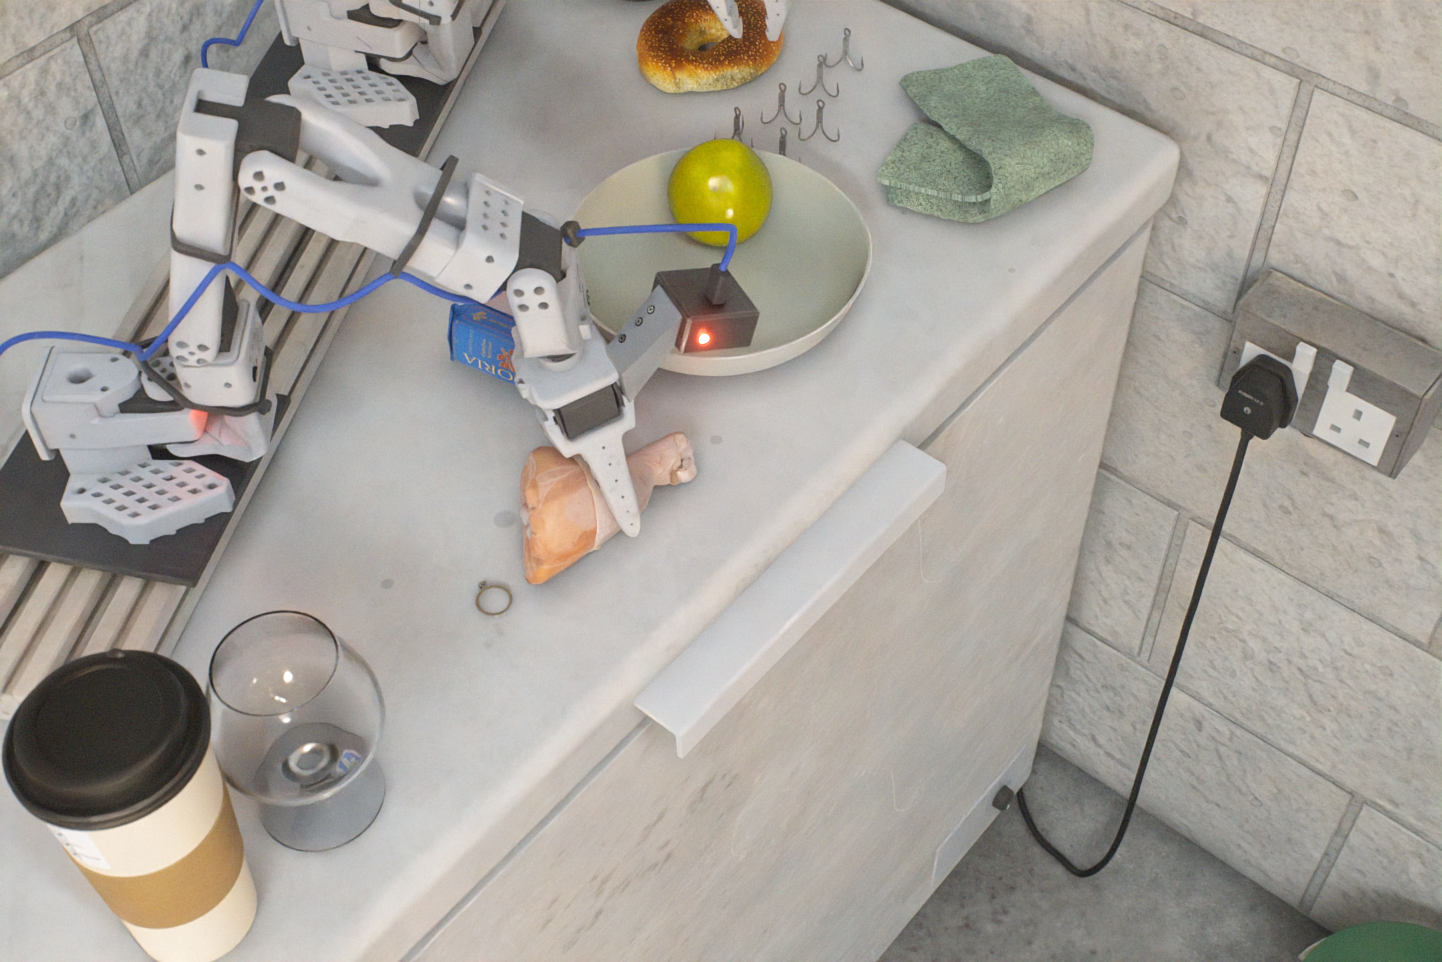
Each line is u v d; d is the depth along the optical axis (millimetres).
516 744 919
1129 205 1195
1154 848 1825
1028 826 1837
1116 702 1763
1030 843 1830
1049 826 1842
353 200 819
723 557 995
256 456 960
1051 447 1335
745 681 978
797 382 1080
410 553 1000
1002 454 1253
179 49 1308
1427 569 1379
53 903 865
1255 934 1764
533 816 932
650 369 917
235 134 801
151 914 790
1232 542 1512
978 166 1185
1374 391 1238
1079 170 1181
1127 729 1779
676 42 1257
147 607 938
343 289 1116
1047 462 1345
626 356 914
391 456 1046
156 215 1183
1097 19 1267
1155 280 1388
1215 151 1269
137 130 1314
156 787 724
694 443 1050
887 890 1601
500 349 1058
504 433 1056
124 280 1143
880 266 1144
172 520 955
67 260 1156
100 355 948
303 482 1034
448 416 1065
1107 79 1294
